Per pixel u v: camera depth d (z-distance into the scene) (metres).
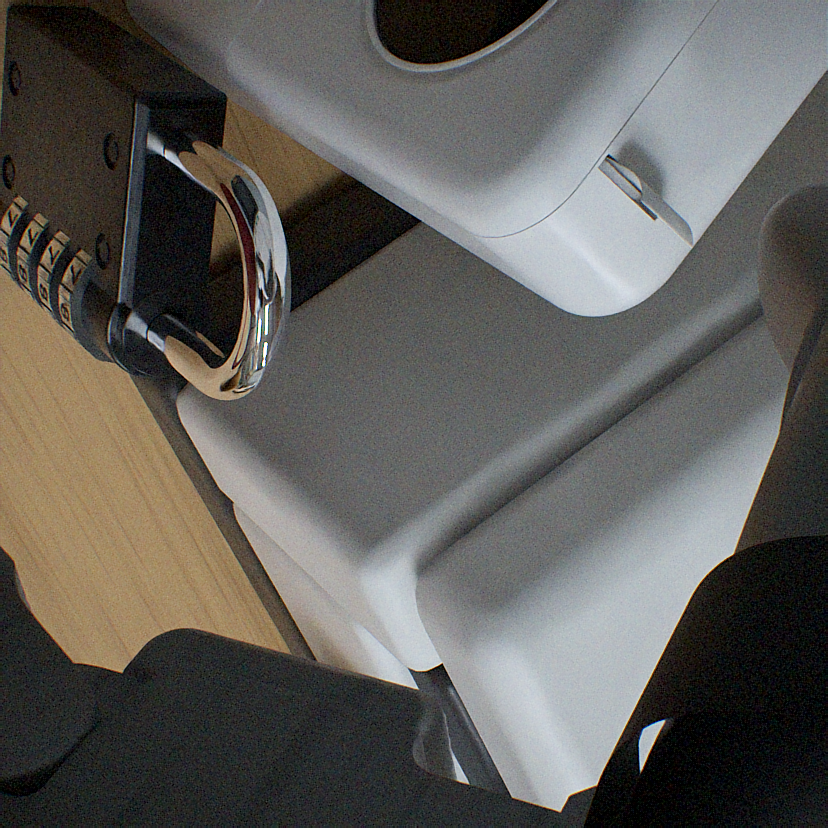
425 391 0.351
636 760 0.122
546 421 0.335
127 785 0.137
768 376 0.323
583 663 0.310
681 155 0.283
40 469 0.409
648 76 0.275
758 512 0.116
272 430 0.358
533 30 0.287
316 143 0.331
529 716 0.311
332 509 0.337
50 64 0.354
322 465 0.346
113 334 0.341
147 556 0.430
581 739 0.317
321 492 0.341
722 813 0.106
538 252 0.283
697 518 0.312
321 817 0.132
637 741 0.120
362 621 0.345
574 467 0.324
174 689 0.143
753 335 0.332
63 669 0.146
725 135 0.285
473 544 0.319
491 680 0.308
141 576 0.431
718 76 0.281
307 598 0.380
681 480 0.314
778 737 0.106
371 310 0.374
